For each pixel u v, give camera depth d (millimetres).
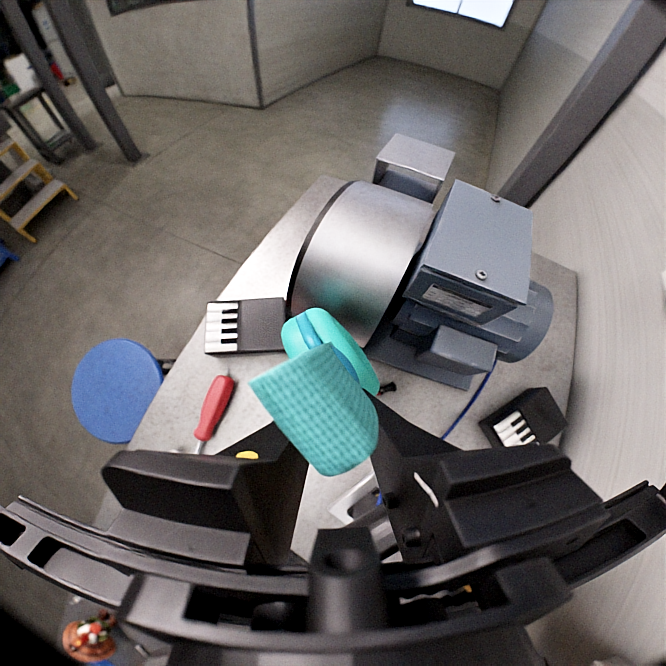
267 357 350
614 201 455
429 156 274
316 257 215
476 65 3152
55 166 1533
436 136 2203
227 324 324
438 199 1759
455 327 257
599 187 523
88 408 430
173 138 1806
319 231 215
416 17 2724
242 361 341
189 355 332
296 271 223
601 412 298
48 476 600
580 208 586
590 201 549
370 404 70
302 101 2274
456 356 241
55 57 2227
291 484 63
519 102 1768
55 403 794
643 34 286
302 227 463
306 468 80
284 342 162
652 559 96
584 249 520
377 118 2234
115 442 411
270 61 1788
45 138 1743
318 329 159
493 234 195
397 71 3111
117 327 1056
